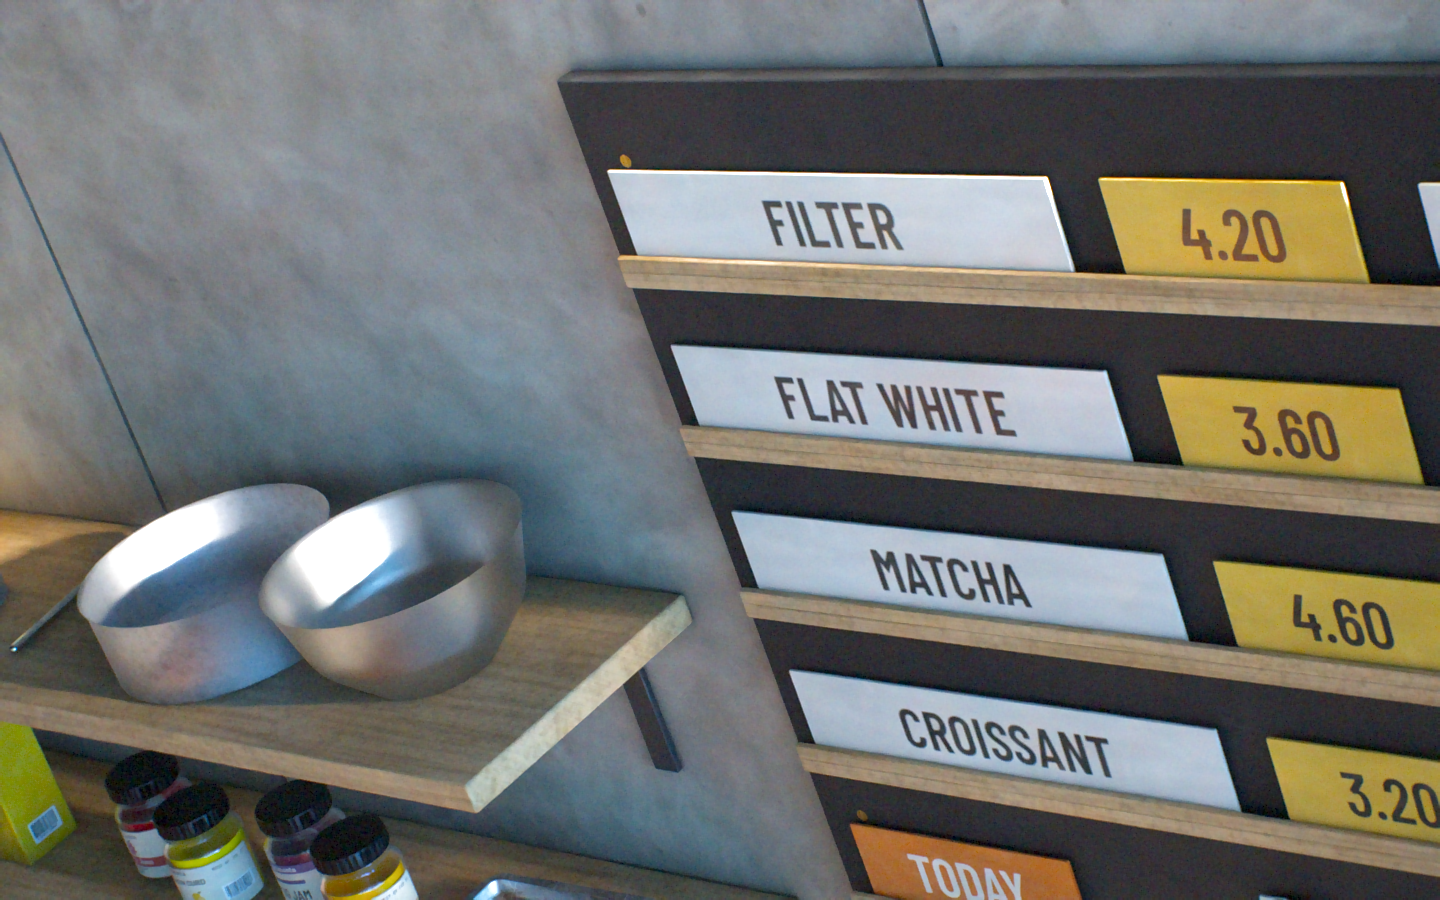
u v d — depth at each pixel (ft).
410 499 8.927
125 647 8.988
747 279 7.771
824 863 8.917
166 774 10.088
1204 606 7.476
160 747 8.983
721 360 8.002
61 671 9.416
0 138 9.515
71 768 11.002
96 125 9.194
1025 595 7.781
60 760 11.074
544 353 8.526
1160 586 7.497
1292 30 6.599
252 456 9.563
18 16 9.153
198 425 9.649
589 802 9.433
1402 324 6.730
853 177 7.421
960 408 7.592
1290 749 7.514
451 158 8.353
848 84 7.314
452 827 9.930
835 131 7.411
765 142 7.562
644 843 9.373
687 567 8.622
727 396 8.056
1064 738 7.954
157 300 9.449
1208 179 6.840
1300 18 6.573
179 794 9.927
